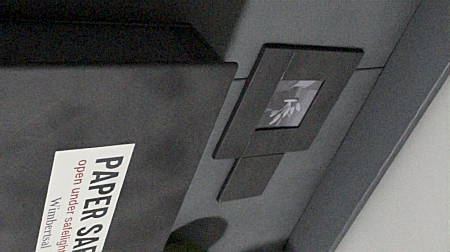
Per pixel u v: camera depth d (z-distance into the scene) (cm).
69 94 28.6
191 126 35.4
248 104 46.8
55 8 32.2
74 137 30.8
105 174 34.3
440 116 51.9
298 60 46.2
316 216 66.0
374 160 57.3
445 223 52.8
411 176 55.5
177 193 39.8
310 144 56.6
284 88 48.3
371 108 56.8
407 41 52.1
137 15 35.5
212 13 38.6
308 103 51.8
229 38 41.2
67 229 36.0
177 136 35.4
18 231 33.8
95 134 31.5
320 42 47.1
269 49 43.4
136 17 35.6
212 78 33.4
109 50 29.9
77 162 32.3
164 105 32.8
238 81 45.1
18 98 27.1
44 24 29.8
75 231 36.6
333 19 45.9
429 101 51.7
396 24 51.0
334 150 61.5
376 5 47.6
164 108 33.0
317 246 66.5
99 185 34.7
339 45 48.7
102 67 28.6
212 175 52.4
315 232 66.5
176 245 54.3
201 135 36.6
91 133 31.3
